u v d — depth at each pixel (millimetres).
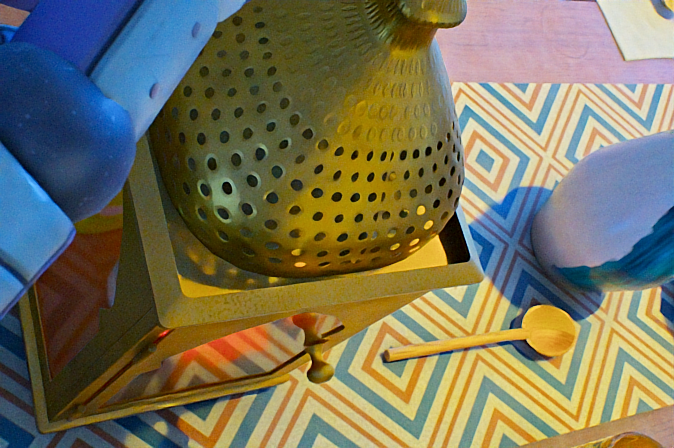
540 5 903
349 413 606
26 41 106
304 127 321
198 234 343
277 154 323
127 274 374
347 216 340
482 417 661
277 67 324
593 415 717
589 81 894
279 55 325
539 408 692
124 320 380
